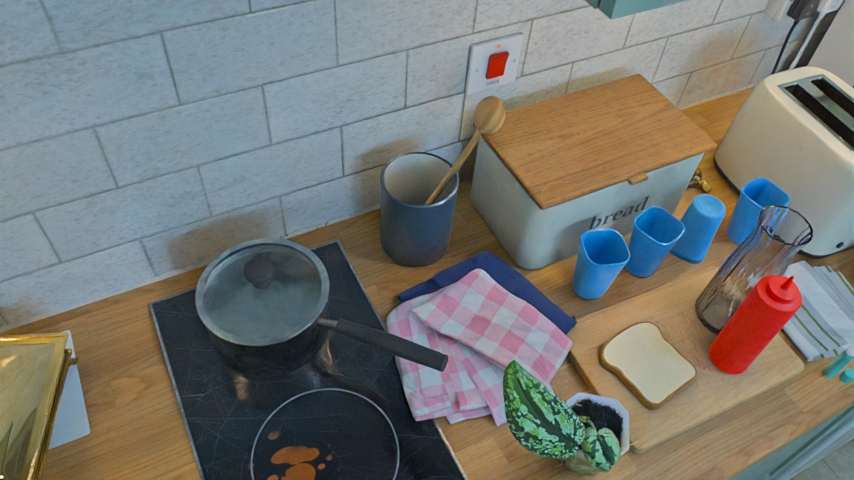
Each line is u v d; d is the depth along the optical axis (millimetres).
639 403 876
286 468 804
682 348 935
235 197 936
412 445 833
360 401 867
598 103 1050
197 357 892
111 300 948
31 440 752
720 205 1008
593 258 1002
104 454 806
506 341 899
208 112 815
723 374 912
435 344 911
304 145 927
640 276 1028
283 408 854
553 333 911
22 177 759
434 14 868
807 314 1002
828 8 1193
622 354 908
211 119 824
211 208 930
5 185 756
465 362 890
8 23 634
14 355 807
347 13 806
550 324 919
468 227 1079
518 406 696
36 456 739
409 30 868
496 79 997
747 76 1350
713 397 888
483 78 982
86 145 768
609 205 987
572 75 1089
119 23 685
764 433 878
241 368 866
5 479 718
